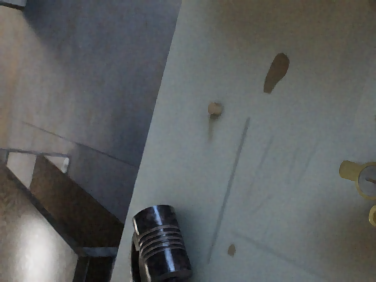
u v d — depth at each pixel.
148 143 0.465
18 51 3.528
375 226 0.267
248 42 0.373
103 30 2.501
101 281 1.890
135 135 2.136
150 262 0.376
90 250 1.520
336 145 0.300
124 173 2.170
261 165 0.347
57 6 3.038
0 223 2.037
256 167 0.351
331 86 0.308
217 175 0.383
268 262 0.332
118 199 2.184
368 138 0.284
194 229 0.397
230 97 0.382
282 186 0.330
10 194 1.983
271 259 0.330
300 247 0.312
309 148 0.316
